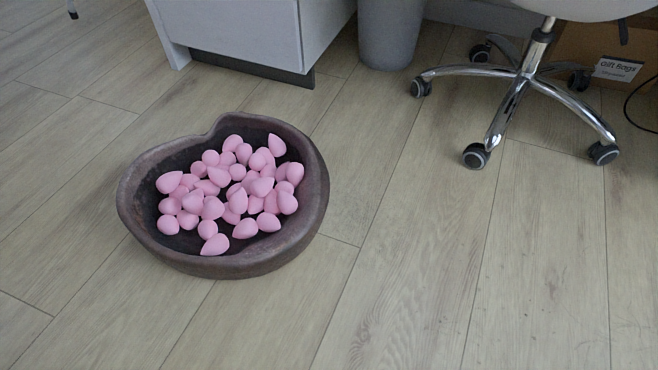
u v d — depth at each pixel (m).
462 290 0.748
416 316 0.717
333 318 0.715
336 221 0.851
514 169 0.946
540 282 0.758
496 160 0.965
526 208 0.871
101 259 0.792
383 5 1.022
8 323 0.710
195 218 0.791
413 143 1.003
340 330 0.701
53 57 1.262
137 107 1.100
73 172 0.944
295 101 1.112
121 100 1.120
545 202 0.882
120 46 1.303
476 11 1.321
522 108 1.091
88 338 0.692
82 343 0.686
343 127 1.042
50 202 0.886
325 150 0.988
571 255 0.795
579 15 0.638
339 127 1.042
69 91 1.148
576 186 0.911
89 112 1.087
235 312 0.722
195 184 0.830
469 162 0.928
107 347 0.682
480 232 0.832
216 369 0.659
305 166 0.867
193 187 0.839
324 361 0.667
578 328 0.701
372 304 0.732
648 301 0.732
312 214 0.731
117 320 0.712
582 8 0.615
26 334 0.697
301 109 1.089
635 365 0.661
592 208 0.870
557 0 0.622
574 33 1.061
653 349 0.677
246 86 1.158
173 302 0.734
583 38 1.063
